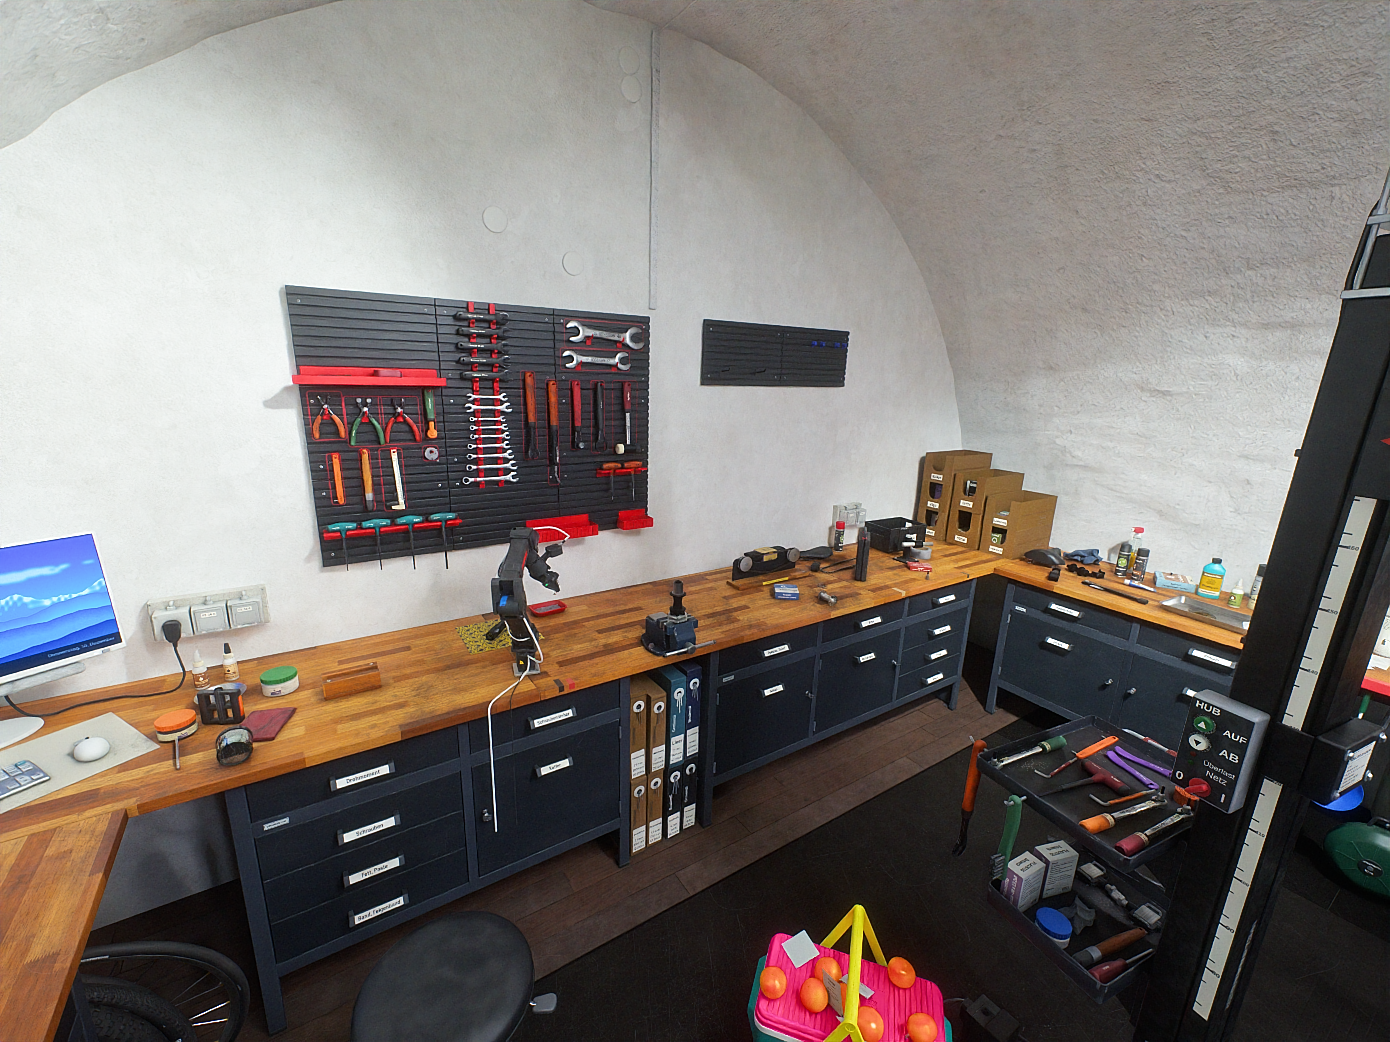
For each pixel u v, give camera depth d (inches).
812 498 131.08
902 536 134.01
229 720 64.37
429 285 80.79
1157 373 112.69
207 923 77.97
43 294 61.83
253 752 60.09
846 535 140.10
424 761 67.83
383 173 75.23
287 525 78.07
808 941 63.63
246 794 59.09
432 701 69.90
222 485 73.39
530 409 89.57
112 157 62.35
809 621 97.20
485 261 83.93
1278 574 37.62
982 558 131.94
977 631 164.98
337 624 84.09
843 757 115.15
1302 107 73.35
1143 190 92.44
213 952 54.34
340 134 72.06
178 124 64.44
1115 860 42.39
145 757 58.93
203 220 67.15
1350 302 33.91
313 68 69.38
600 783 82.57
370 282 77.03
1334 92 70.62
